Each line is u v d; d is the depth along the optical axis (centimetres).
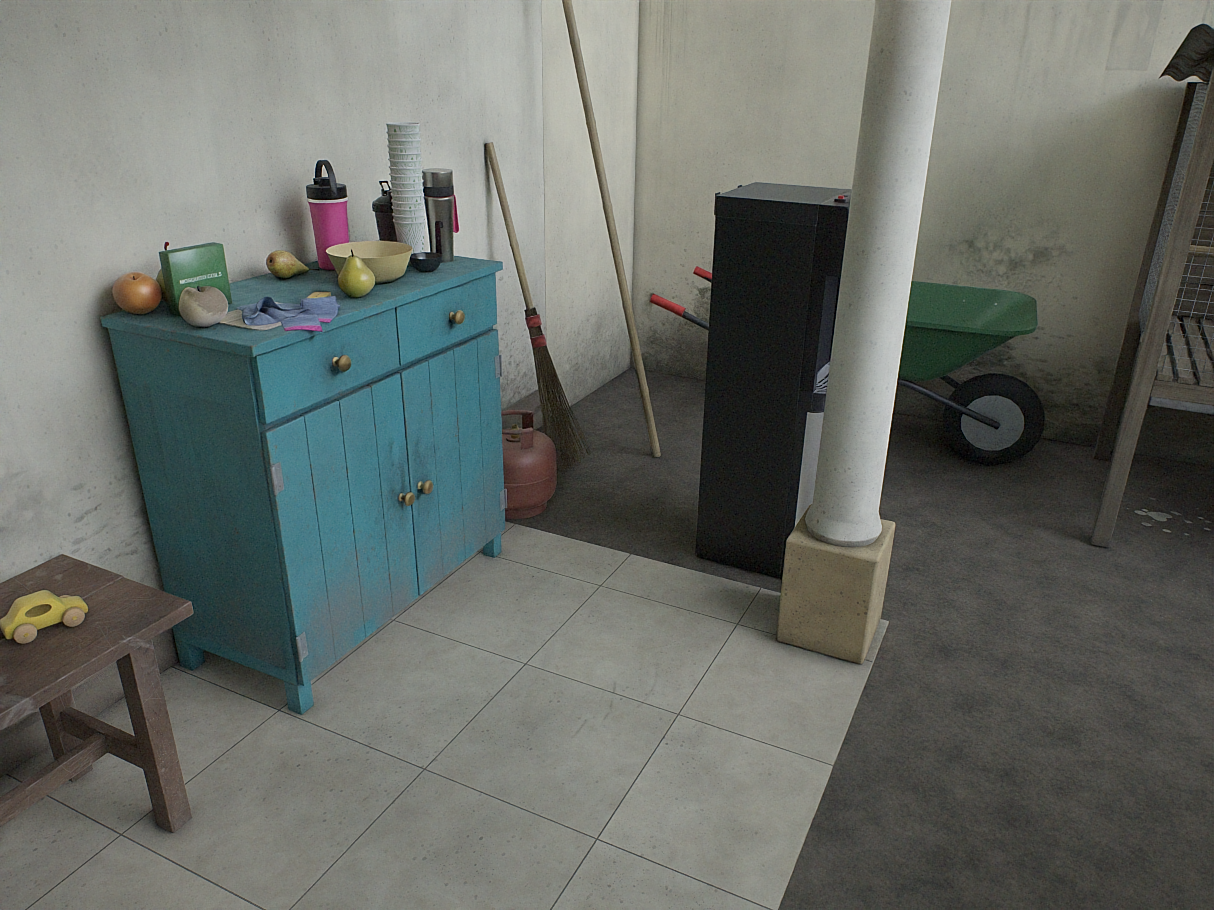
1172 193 290.6
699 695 211.9
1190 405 256.4
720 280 236.1
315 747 194.3
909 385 319.4
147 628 156.4
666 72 373.4
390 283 211.9
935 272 354.8
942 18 173.3
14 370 172.3
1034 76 317.1
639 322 420.1
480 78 283.8
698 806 180.8
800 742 198.0
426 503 227.9
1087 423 349.9
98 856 167.5
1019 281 342.6
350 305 193.4
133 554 203.9
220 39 198.3
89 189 178.5
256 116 210.8
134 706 161.5
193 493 192.0
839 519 215.0
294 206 226.3
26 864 165.6
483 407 242.9
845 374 202.5
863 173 186.8
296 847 170.0
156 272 195.3
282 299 197.1
